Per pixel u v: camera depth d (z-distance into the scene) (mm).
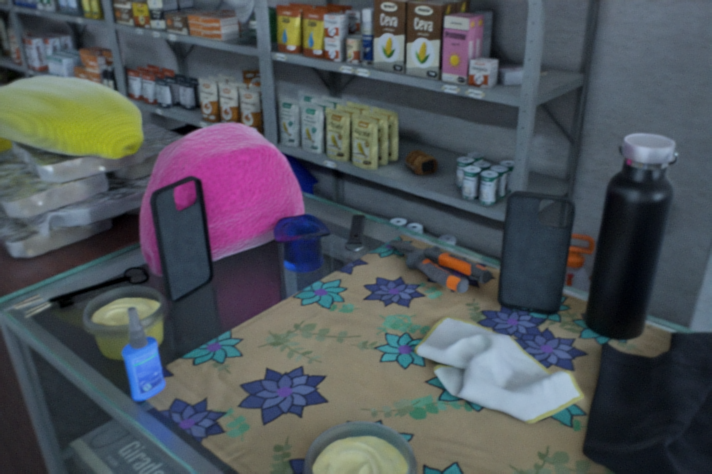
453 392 720
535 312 861
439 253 966
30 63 4102
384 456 592
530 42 1839
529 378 744
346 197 3169
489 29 2276
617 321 794
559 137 2319
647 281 769
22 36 4067
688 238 2141
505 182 2190
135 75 3364
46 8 3706
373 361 778
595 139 2233
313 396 725
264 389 736
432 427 679
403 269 971
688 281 2193
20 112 1023
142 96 3396
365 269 973
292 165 3228
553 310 861
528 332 825
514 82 2044
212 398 724
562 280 827
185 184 903
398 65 2196
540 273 843
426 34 2079
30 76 4176
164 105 3250
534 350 792
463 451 649
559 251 821
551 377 719
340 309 878
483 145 2543
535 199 802
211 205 913
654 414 671
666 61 1992
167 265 876
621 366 758
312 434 673
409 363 774
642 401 703
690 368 731
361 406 709
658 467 591
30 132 1022
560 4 2146
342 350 798
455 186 2313
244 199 936
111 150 1018
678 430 629
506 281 865
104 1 3238
